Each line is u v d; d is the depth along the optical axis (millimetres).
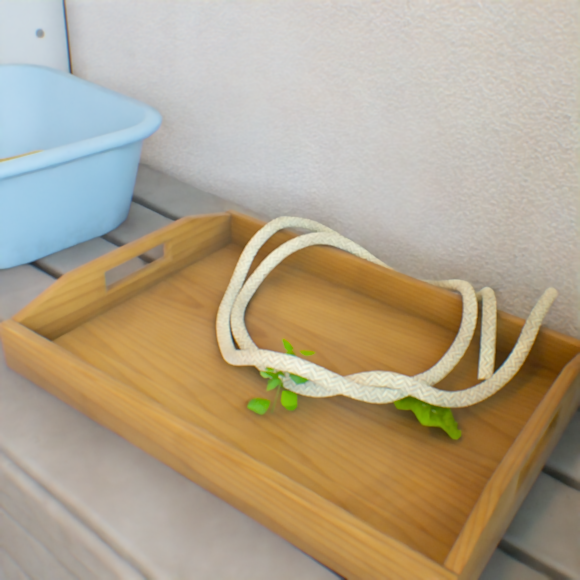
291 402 580
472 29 759
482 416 609
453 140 814
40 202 769
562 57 710
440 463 559
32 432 575
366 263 751
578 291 778
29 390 618
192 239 788
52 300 652
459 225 844
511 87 752
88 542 506
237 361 597
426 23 789
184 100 1069
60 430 579
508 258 818
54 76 983
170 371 636
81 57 1191
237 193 1062
